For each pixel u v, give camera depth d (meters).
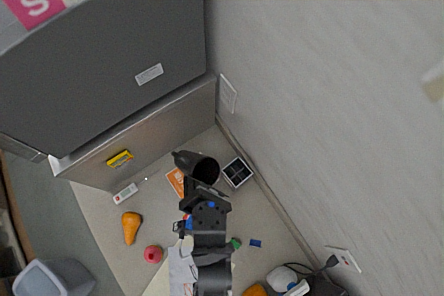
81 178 0.626
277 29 0.311
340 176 0.367
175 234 0.790
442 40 0.127
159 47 0.421
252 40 0.386
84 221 1.531
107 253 0.764
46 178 1.620
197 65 0.544
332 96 0.289
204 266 0.378
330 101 0.298
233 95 0.600
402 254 0.293
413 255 0.268
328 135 0.343
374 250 0.366
